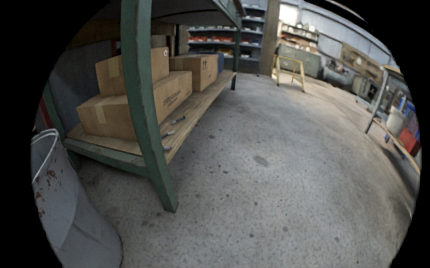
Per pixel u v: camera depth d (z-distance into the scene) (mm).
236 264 359
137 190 515
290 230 444
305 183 606
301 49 3428
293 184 600
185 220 454
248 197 542
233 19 708
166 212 467
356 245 362
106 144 399
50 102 281
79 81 468
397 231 345
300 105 1392
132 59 171
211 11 548
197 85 754
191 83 710
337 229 430
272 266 352
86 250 169
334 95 2450
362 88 3463
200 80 733
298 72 4021
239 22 935
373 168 728
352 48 3063
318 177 638
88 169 550
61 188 136
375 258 291
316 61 3531
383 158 855
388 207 471
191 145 744
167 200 419
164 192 392
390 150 1020
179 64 684
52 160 120
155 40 2291
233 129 884
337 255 350
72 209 157
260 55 2264
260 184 592
